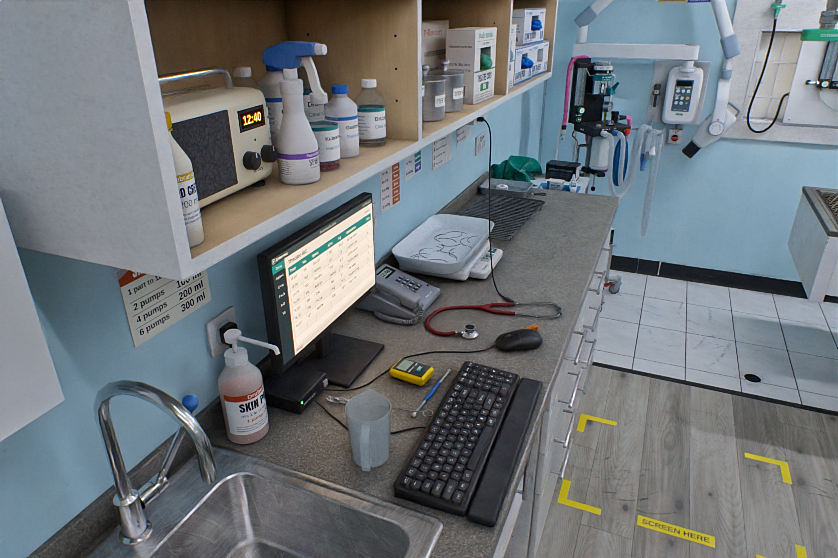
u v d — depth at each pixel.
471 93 1.690
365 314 1.727
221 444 1.224
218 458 1.183
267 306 1.210
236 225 0.798
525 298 1.810
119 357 1.016
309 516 1.120
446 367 1.474
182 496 1.093
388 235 1.974
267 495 1.149
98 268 0.949
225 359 1.168
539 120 3.937
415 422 1.283
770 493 2.292
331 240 1.379
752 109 3.539
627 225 4.034
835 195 2.866
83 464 0.983
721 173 3.678
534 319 1.691
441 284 1.904
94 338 0.963
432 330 1.623
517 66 2.053
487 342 1.580
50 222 0.737
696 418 2.705
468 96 1.697
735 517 2.188
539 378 1.427
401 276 1.829
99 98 0.622
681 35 3.473
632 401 2.823
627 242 4.080
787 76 3.407
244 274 1.297
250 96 0.887
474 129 2.659
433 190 2.300
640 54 3.458
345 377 1.418
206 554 1.107
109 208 0.684
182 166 0.686
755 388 2.908
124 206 0.672
